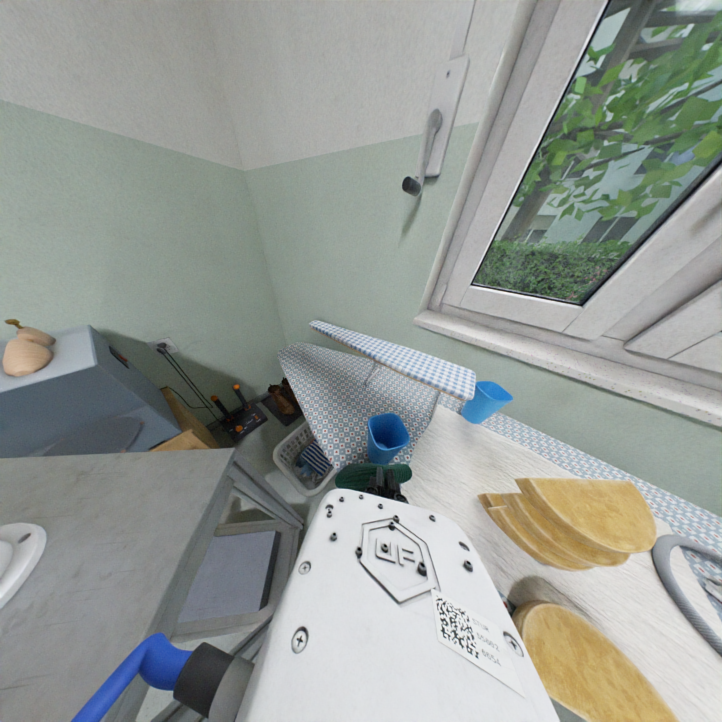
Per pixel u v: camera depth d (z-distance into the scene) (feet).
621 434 1.432
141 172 1.983
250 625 1.912
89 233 1.904
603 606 0.686
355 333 1.623
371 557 0.258
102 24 1.530
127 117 1.788
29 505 0.725
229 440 3.968
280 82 1.739
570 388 1.492
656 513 0.956
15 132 1.460
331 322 3.088
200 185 2.361
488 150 1.360
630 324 1.342
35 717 0.426
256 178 2.548
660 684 0.568
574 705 0.487
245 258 3.140
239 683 0.175
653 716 0.481
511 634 0.198
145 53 1.720
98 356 1.690
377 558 0.258
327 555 0.252
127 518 0.716
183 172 2.207
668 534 0.862
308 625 0.180
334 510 0.340
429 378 1.170
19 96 1.419
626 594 0.714
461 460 1.109
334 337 1.562
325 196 2.024
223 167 2.451
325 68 1.475
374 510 0.352
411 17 1.099
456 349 1.939
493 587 0.247
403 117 1.330
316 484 3.340
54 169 1.634
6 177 1.504
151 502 0.762
